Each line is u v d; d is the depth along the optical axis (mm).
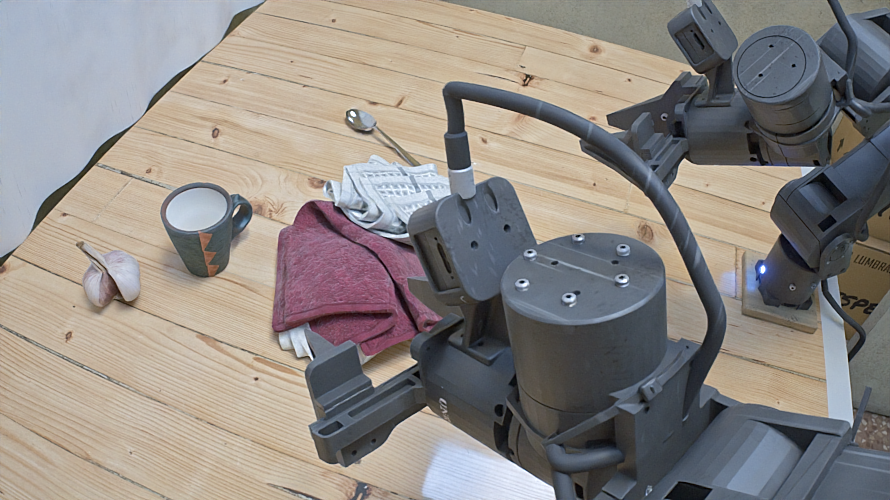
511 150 794
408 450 522
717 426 248
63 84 642
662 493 226
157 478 482
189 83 842
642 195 759
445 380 324
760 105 411
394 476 505
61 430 497
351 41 938
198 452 502
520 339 246
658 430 242
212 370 556
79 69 668
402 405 335
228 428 520
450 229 288
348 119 798
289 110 815
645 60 976
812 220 552
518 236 307
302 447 515
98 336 566
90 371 540
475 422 309
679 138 513
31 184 647
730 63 479
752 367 600
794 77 397
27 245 630
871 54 419
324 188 665
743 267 683
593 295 237
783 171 820
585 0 1726
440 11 1021
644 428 234
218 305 604
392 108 833
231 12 958
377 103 838
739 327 634
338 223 624
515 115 844
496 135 812
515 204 309
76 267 617
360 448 332
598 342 228
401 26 978
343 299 553
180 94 824
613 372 234
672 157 497
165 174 719
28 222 638
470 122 826
